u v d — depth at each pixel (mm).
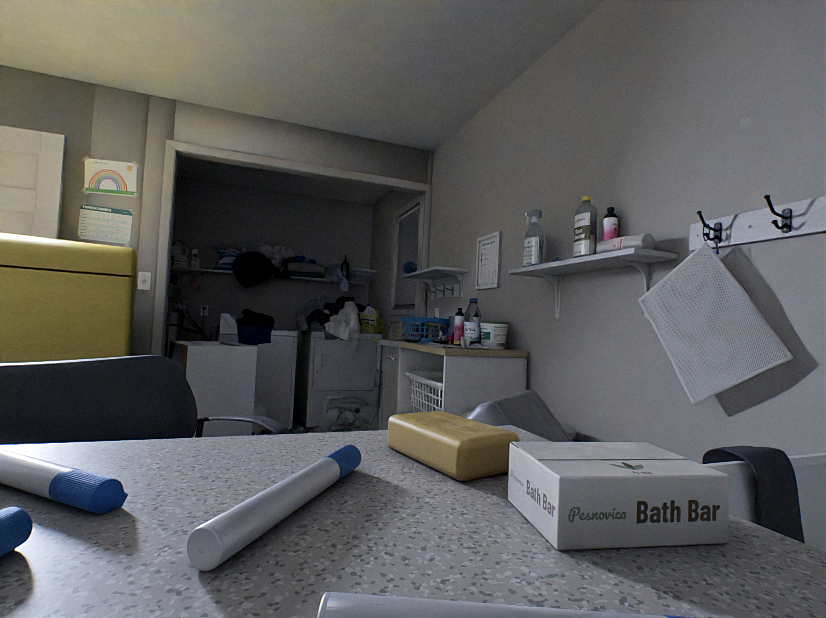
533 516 232
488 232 2725
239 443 359
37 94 2713
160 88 2839
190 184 4670
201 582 170
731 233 1327
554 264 1804
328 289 5163
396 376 3008
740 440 1287
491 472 303
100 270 1939
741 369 1223
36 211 2562
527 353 2229
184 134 2996
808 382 1141
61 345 1862
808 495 603
